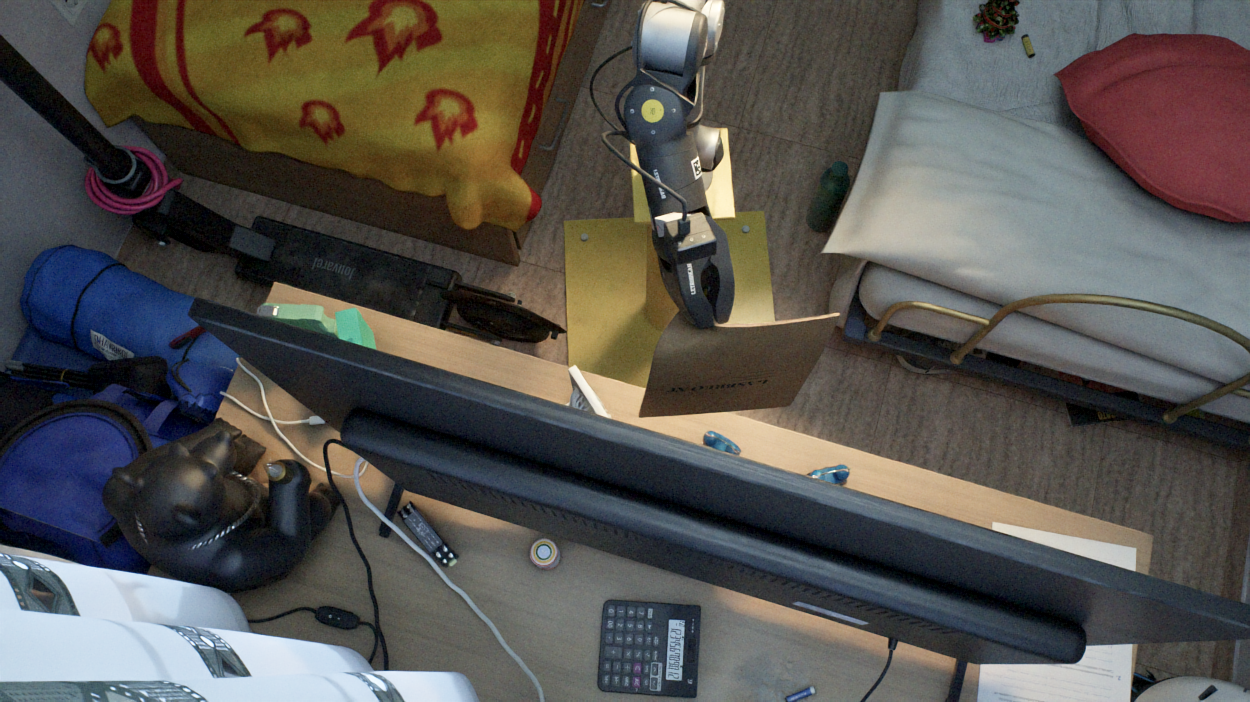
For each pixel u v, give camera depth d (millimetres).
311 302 1563
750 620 1412
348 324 1449
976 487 1465
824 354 2303
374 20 1980
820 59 2539
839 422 2254
